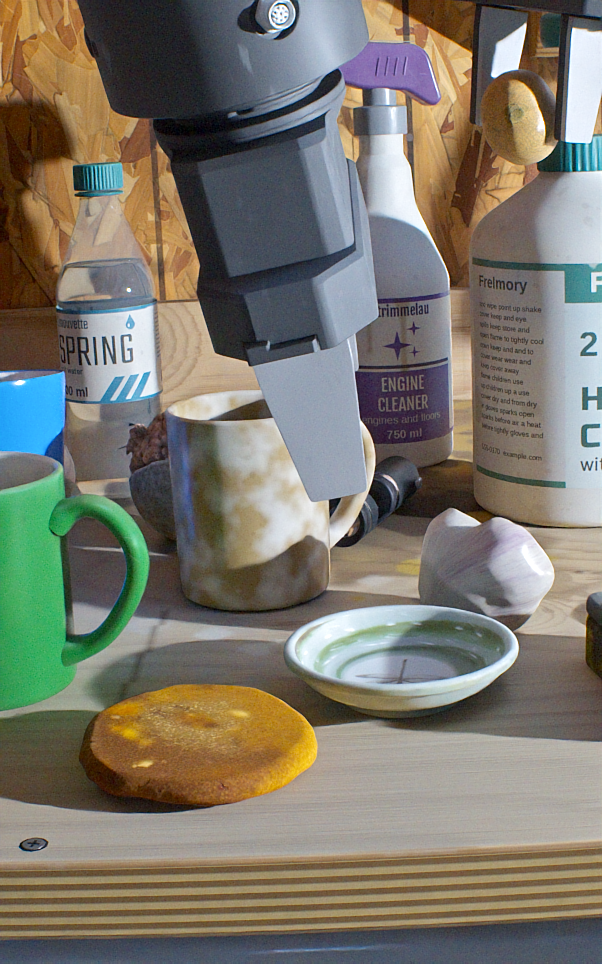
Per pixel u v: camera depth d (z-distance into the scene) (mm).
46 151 1162
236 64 435
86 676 655
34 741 589
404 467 892
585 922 543
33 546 606
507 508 853
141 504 823
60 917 498
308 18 437
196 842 502
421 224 966
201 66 436
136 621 723
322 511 733
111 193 912
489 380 844
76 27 1136
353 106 1153
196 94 441
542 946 541
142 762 535
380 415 970
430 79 947
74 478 901
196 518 720
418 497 919
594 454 821
